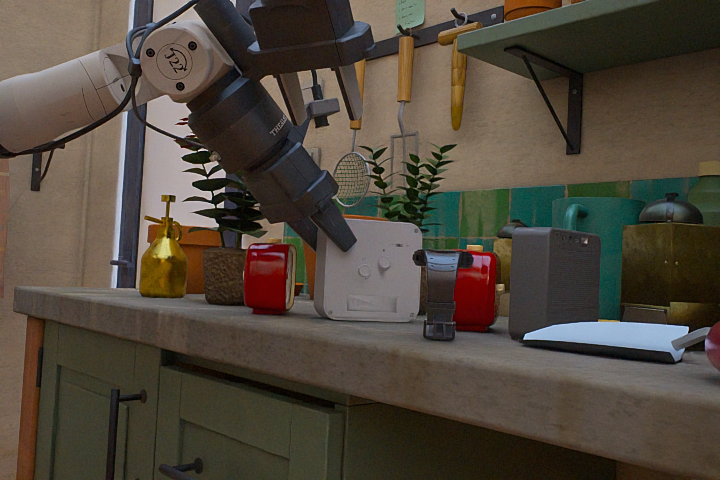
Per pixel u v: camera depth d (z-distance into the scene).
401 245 0.794
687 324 0.621
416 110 1.305
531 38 0.913
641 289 0.649
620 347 0.523
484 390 0.470
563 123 1.077
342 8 0.634
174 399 0.825
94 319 0.943
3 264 2.092
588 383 0.417
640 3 0.787
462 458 0.748
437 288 0.581
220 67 0.694
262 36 0.649
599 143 1.031
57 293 1.054
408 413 0.692
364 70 1.371
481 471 0.770
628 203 0.868
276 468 0.685
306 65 0.650
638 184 0.974
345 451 0.637
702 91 0.927
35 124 0.707
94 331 0.946
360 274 0.774
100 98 0.702
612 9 0.812
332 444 0.627
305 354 0.611
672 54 0.948
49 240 2.344
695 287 0.625
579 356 0.533
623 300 0.671
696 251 0.626
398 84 1.276
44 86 0.699
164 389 0.844
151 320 0.824
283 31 0.640
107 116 0.716
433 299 0.583
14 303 1.189
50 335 1.129
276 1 0.618
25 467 1.156
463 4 1.239
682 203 0.640
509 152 1.146
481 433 0.770
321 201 0.723
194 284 1.222
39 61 2.320
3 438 2.250
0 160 2.081
